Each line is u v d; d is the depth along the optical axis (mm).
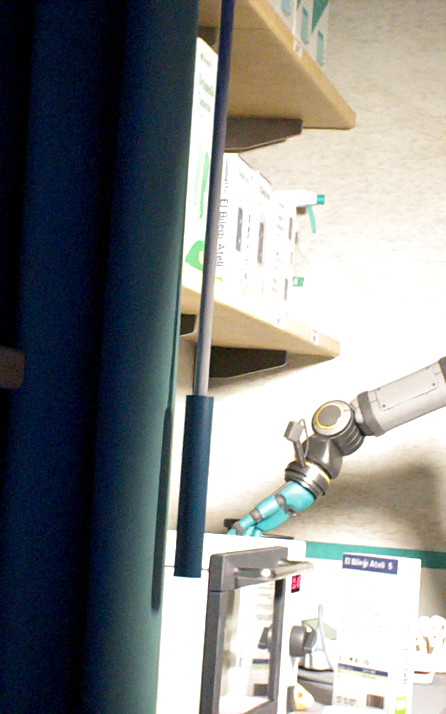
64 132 1354
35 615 1334
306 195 3043
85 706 1317
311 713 2294
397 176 3117
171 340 1388
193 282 2111
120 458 1323
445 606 3038
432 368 2453
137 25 1333
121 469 1325
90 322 1391
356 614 2343
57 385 1347
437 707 2448
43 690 1344
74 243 1363
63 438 1355
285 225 2878
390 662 2289
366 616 2329
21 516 1324
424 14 3127
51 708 1353
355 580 2350
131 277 1328
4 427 1490
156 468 1373
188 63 1396
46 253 1340
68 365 1358
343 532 3091
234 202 2503
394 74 3132
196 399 1372
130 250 1328
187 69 1394
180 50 1377
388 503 3076
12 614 1319
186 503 1368
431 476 3062
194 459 1369
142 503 1352
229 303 2292
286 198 3045
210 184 1390
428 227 3096
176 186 1377
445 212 3091
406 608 2303
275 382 3141
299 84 2802
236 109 3032
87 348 1386
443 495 3054
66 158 1355
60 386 1350
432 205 3098
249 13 2388
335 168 3145
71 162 1360
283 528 3117
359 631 2336
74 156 1363
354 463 3095
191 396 1374
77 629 1477
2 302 1410
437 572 3046
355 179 3134
